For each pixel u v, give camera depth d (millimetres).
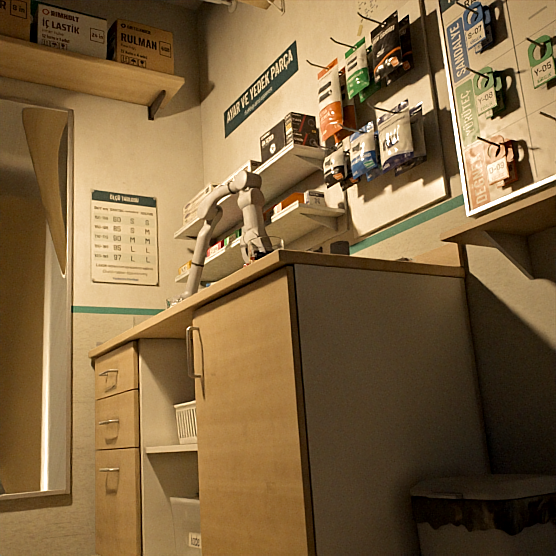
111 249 2797
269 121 2607
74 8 2995
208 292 1677
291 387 1346
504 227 1426
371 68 1949
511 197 1532
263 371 1450
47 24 2634
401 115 1754
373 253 1991
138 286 2827
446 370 1555
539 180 1472
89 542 2479
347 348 1422
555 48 1458
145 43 2839
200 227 2766
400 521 1383
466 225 1432
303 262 1414
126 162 2940
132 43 2804
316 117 2314
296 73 2451
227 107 2952
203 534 1658
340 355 1408
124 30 2799
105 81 2818
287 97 2497
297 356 1354
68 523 2458
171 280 2913
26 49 2557
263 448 1428
